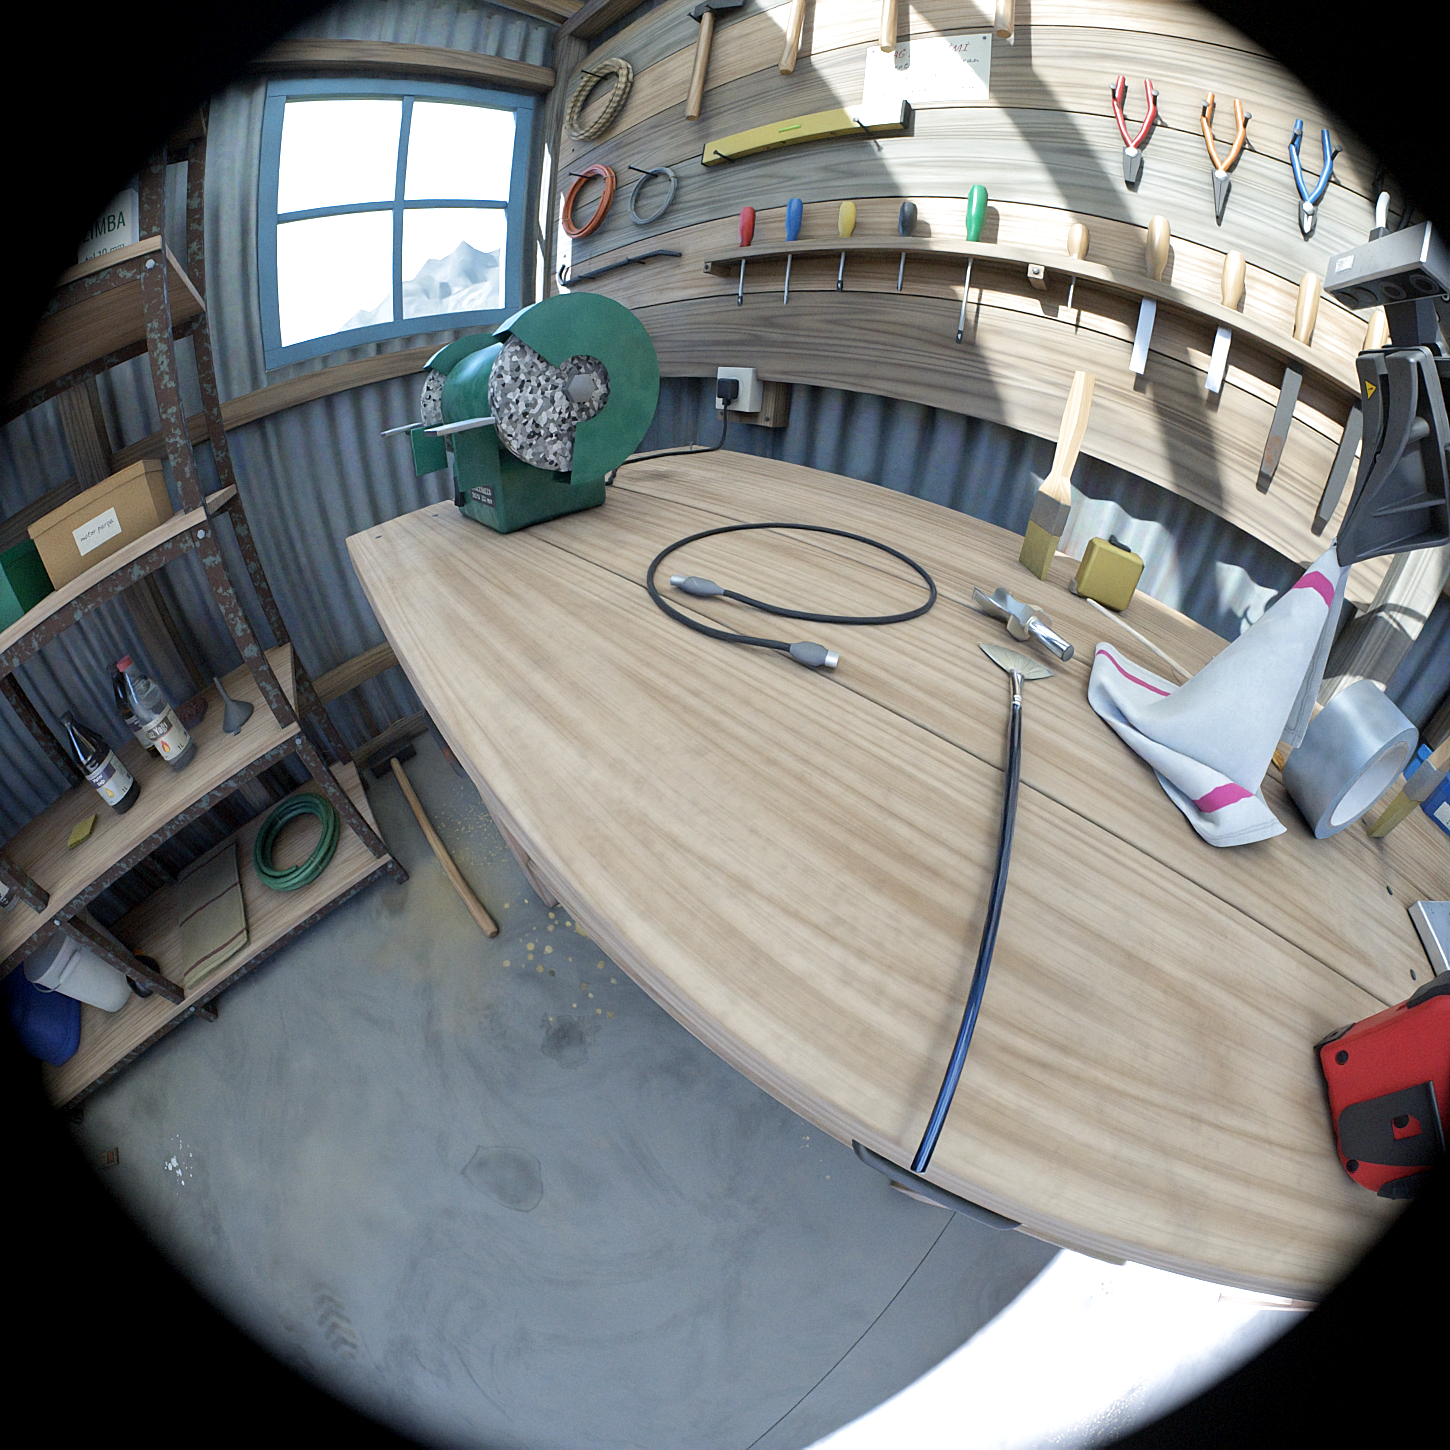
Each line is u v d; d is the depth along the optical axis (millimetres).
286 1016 538
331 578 895
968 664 270
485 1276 285
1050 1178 68
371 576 322
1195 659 333
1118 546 352
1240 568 410
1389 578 207
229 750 488
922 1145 74
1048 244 322
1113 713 240
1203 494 369
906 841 167
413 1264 249
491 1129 536
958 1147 81
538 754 185
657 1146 581
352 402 714
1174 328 287
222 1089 313
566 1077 661
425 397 368
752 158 437
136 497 224
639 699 219
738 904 143
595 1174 515
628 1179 519
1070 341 387
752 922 139
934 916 142
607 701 216
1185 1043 91
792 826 170
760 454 881
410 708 1284
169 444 216
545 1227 404
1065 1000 114
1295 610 134
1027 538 430
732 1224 468
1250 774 156
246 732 530
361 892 859
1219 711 167
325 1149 356
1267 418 260
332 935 743
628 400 350
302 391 565
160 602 452
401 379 788
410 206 486
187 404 346
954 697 242
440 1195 390
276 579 753
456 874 940
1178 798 183
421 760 1240
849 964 129
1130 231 245
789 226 469
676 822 167
